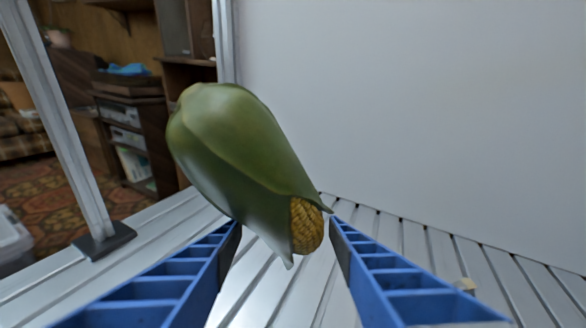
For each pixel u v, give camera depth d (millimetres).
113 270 277
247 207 105
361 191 463
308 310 252
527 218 345
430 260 355
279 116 491
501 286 313
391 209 446
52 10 2069
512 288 305
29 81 212
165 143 1419
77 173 262
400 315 72
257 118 99
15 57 207
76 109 1548
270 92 480
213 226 369
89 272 272
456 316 73
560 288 313
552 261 350
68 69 1517
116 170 1629
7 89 1908
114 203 1514
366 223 414
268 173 98
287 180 106
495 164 339
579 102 276
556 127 294
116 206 1486
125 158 1595
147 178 1730
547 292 304
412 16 322
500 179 343
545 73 281
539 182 322
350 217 428
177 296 78
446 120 348
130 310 64
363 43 364
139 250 318
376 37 352
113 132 1488
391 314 62
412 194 415
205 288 83
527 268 343
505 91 304
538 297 303
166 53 1214
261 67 468
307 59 416
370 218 430
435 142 366
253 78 487
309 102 446
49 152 2173
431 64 332
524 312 273
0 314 221
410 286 85
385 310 66
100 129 1506
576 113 281
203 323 81
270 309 249
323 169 487
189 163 94
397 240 377
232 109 92
